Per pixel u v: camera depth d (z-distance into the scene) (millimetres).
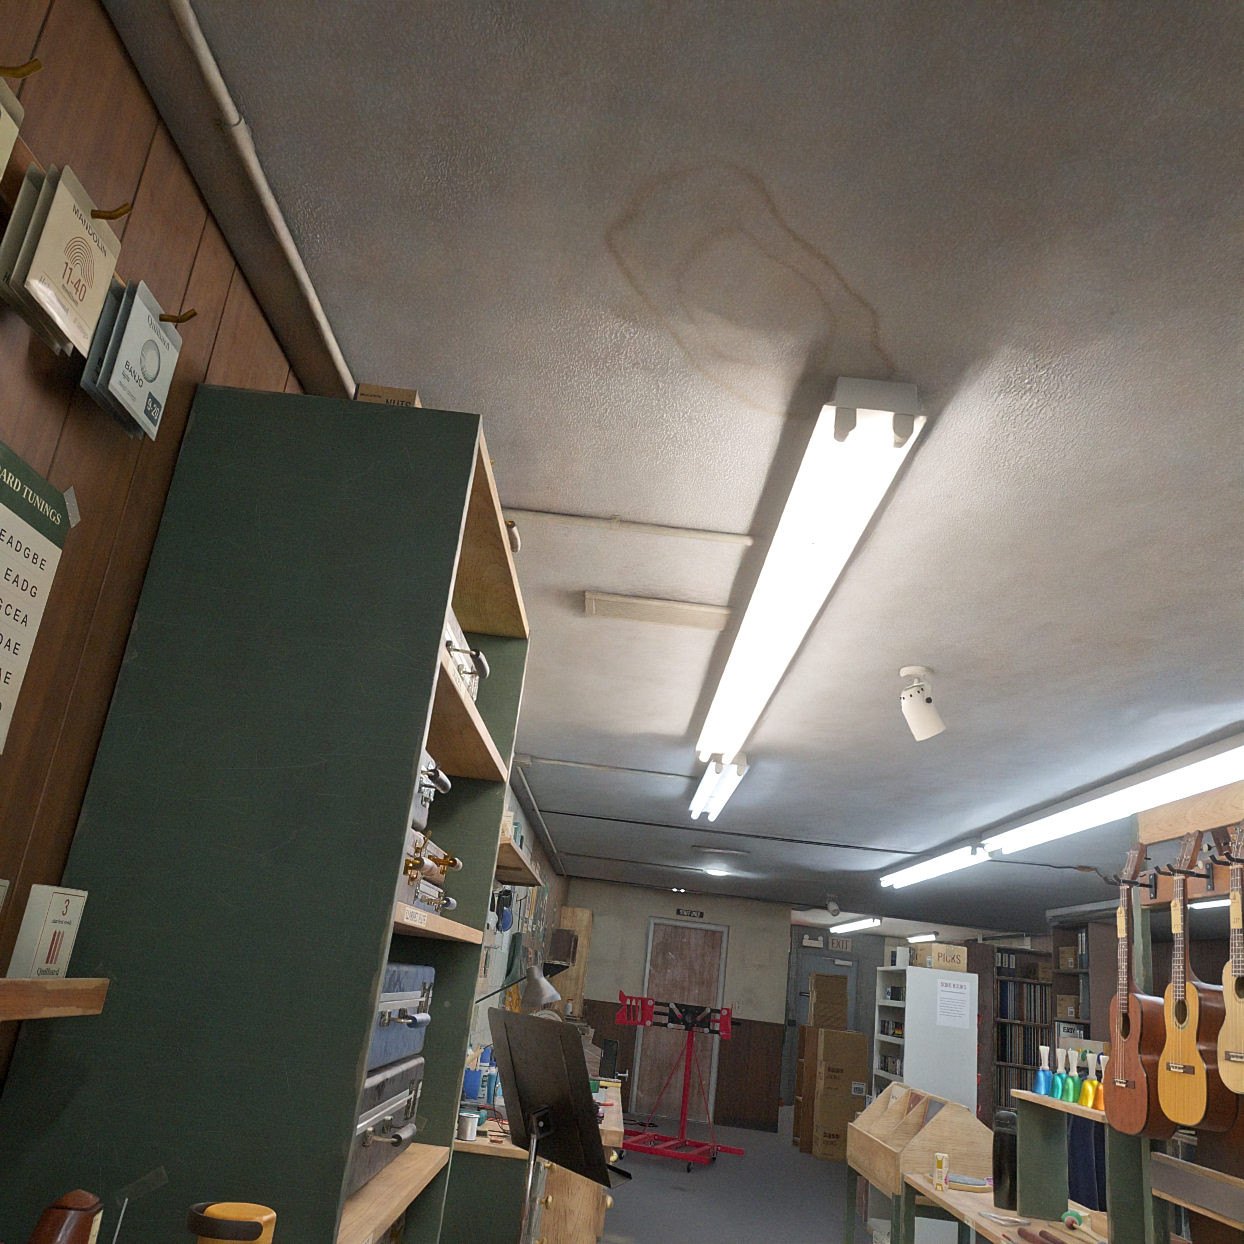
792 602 2286
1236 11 930
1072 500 1808
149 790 1194
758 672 2811
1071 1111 2787
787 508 1852
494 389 1683
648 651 2918
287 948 1143
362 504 1304
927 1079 6568
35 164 931
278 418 1340
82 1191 870
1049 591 2191
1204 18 940
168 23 1078
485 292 1443
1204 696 2720
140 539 1260
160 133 1202
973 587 2219
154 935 1146
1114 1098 2505
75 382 1088
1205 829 2438
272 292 1503
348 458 1323
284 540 1289
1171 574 2043
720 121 1112
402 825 1184
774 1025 11862
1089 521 1874
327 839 1179
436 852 1858
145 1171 1076
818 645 2697
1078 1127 5737
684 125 1123
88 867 1168
